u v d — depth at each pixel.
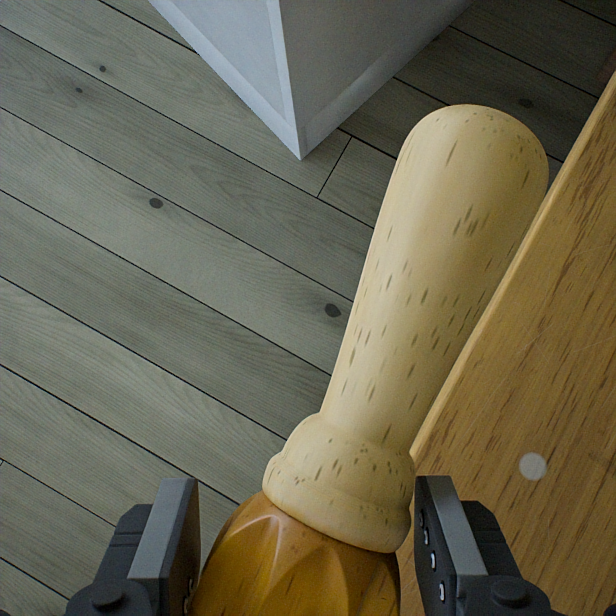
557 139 1.224
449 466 0.373
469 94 1.242
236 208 1.228
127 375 1.193
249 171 1.237
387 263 0.155
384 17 1.031
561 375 0.378
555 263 0.387
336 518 0.148
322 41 0.943
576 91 1.235
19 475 1.176
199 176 1.239
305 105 1.064
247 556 0.154
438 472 0.373
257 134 1.246
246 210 1.227
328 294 1.200
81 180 1.245
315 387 1.179
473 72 1.247
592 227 0.389
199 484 1.163
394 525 0.153
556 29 1.252
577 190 0.392
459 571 0.134
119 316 1.208
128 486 1.167
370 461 0.151
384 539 0.152
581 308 0.383
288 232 1.218
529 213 0.155
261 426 1.173
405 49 1.195
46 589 1.149
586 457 0.372
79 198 1.241
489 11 1.262
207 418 1.178
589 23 1.251
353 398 0.155
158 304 1.209
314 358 1.186
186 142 1.248
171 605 0.136
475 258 0.151
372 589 0.153
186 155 1.245
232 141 1.245
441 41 1.257
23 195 1.245
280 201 1.227
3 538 1.163
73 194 1.242
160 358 1.195
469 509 0.161
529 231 0.399
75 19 1.288
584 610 0.361
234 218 1.225
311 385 1.179
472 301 0.154
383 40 1.094
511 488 0.371
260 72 1.043
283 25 0.837
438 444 0.375
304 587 0.148
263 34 0.910
